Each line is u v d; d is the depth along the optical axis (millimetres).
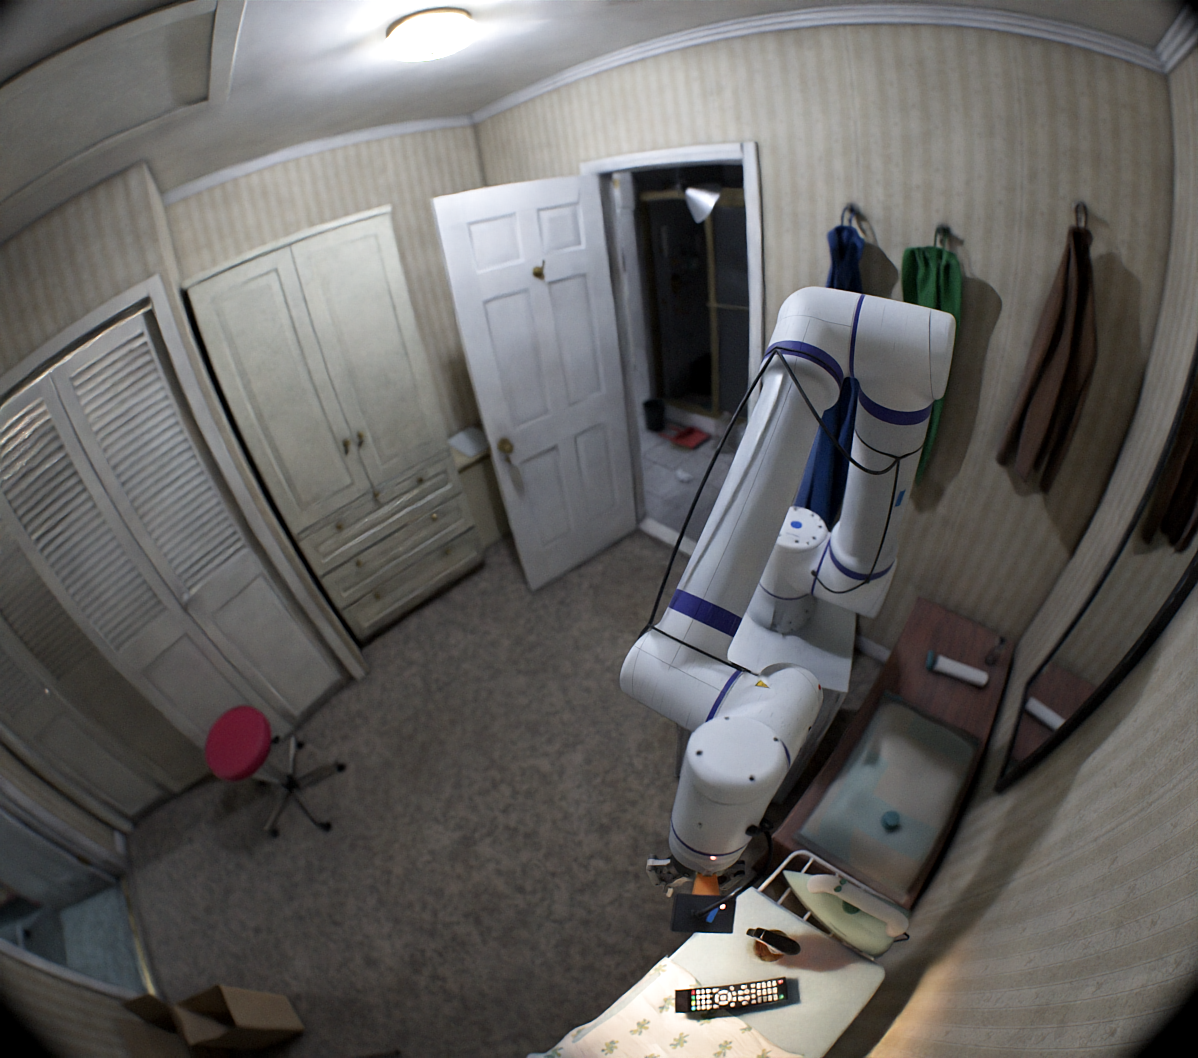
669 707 546
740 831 386
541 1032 873
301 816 1568
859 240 1125
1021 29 399
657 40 1163
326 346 1709
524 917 1255
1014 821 583
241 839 1420
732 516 590
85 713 1123
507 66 1328
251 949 984
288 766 1780
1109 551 713
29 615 891
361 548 2166
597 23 995
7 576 798
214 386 1510
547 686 2115
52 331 766
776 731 453
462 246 1599
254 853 1375
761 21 905
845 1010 406
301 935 1099
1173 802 162
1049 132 547
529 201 1665
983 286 959
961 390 1171
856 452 742
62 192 555
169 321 1099
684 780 408
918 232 1032
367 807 1634
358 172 1835
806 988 469
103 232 786
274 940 1050
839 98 947
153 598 1296
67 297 771
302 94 978
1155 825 172
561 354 2101
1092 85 351
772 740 403
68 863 768
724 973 535
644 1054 418
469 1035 850
